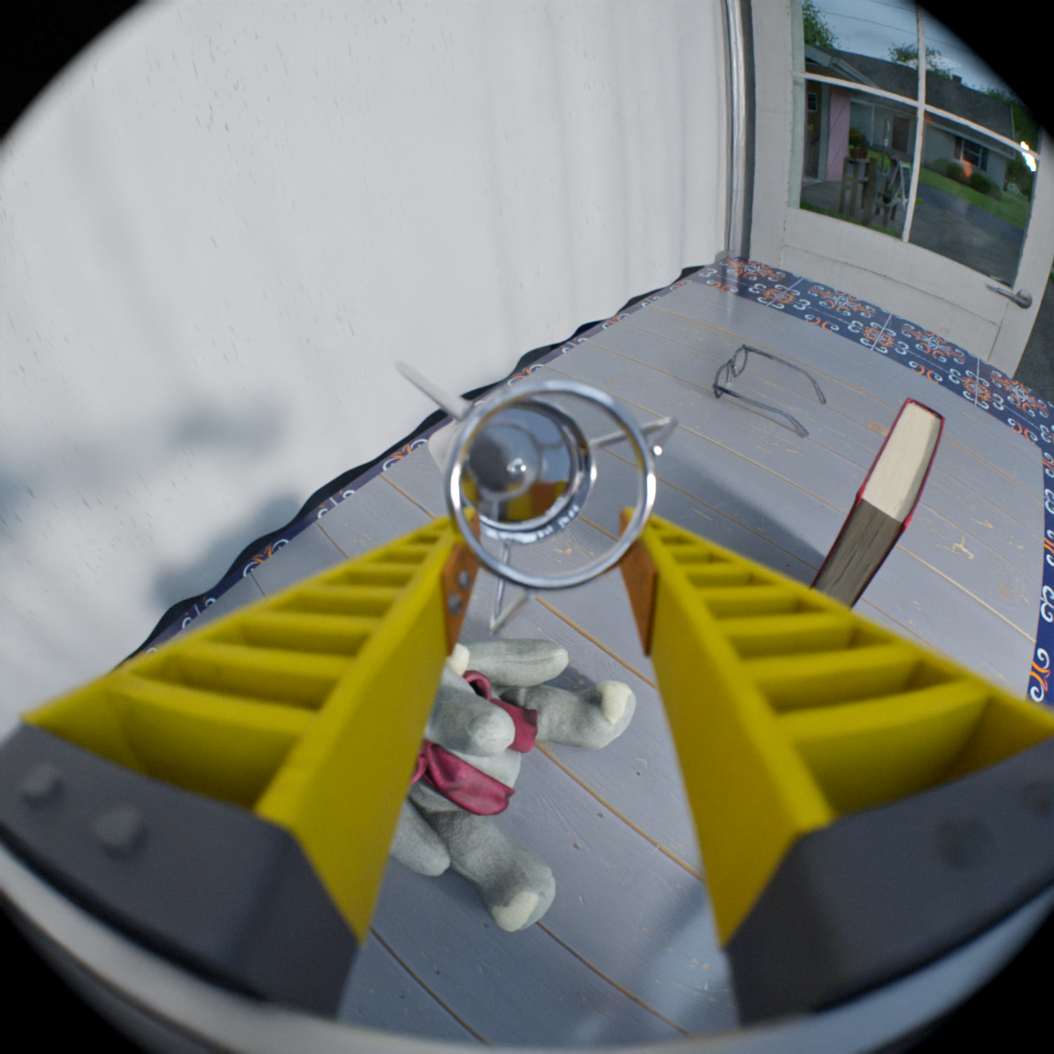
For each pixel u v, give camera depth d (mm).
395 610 60
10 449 291
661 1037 213
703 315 843
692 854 315
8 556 323
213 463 503
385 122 413
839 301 876
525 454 153
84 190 238
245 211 382
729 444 605
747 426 624
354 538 575
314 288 482
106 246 290
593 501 567
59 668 417
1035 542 424
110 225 279
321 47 301
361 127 398
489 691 307
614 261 795
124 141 234
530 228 655
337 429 614
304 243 443
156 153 270
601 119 591
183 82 242
